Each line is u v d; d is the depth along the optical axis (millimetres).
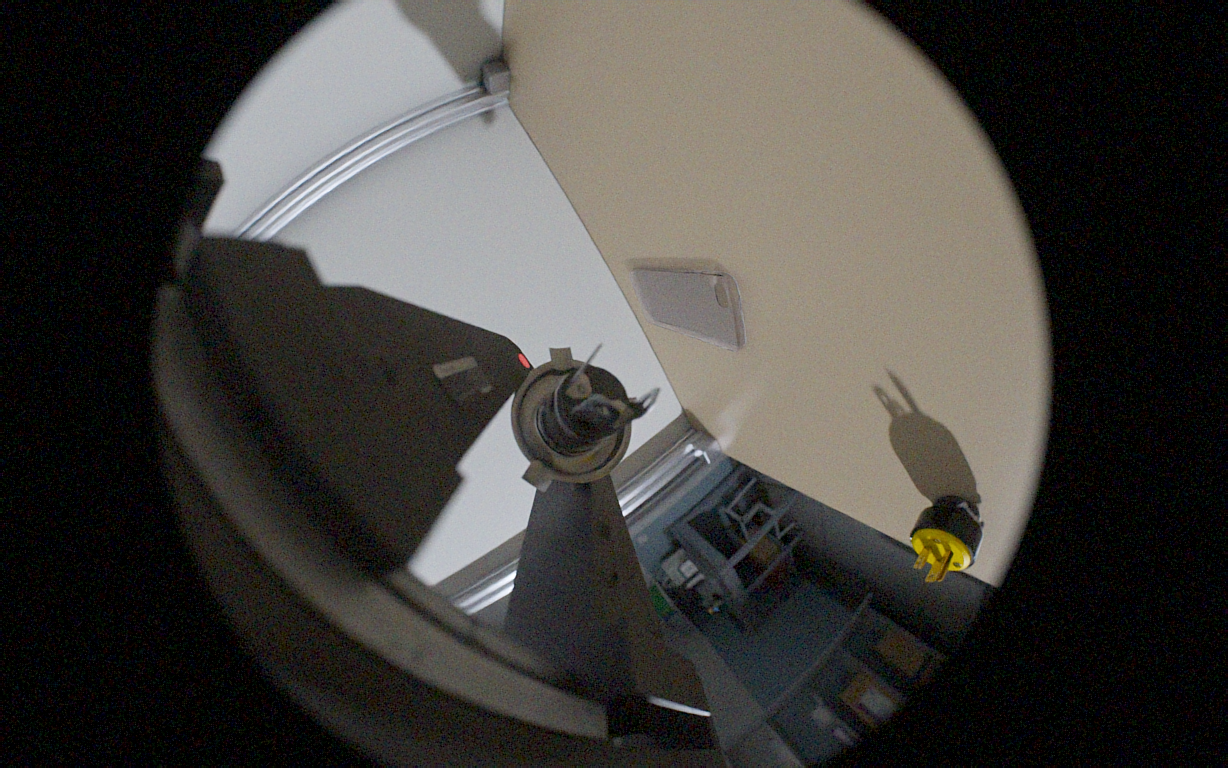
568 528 67
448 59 176
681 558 1925
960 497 84
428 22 125
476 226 285
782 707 1111
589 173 245
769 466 272
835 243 104
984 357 60
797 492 1632
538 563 60
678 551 2002
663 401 391
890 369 108
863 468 152
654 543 2037
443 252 277
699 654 1881
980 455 70
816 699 894
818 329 141
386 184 240
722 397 288
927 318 80
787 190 110
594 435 71
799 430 202
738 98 96
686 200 173
